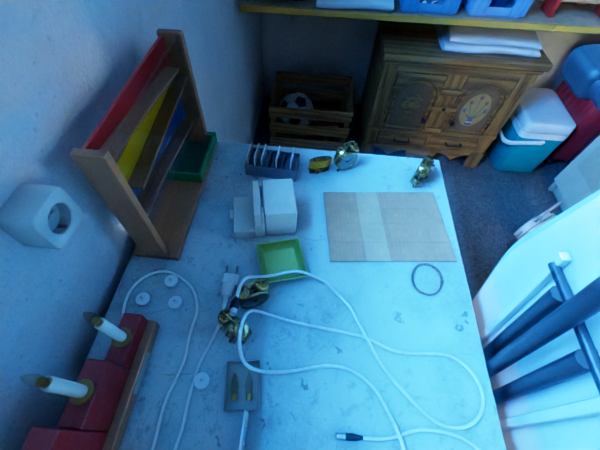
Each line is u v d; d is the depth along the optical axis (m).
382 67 1.480
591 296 0.278
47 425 0.473
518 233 1.492
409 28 1.502
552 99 1.700
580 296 0.291
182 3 0.789
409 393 0.492
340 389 0.494
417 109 1.591
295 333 0.541
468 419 0.473
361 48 1.892
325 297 0.578
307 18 1.789
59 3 0.421
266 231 0.635
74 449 0.370
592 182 1.479
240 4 1.243
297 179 0.740
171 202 0.679
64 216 0.420
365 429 0.464
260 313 0.533
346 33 1.832
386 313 0.563
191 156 0.755
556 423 0.404
